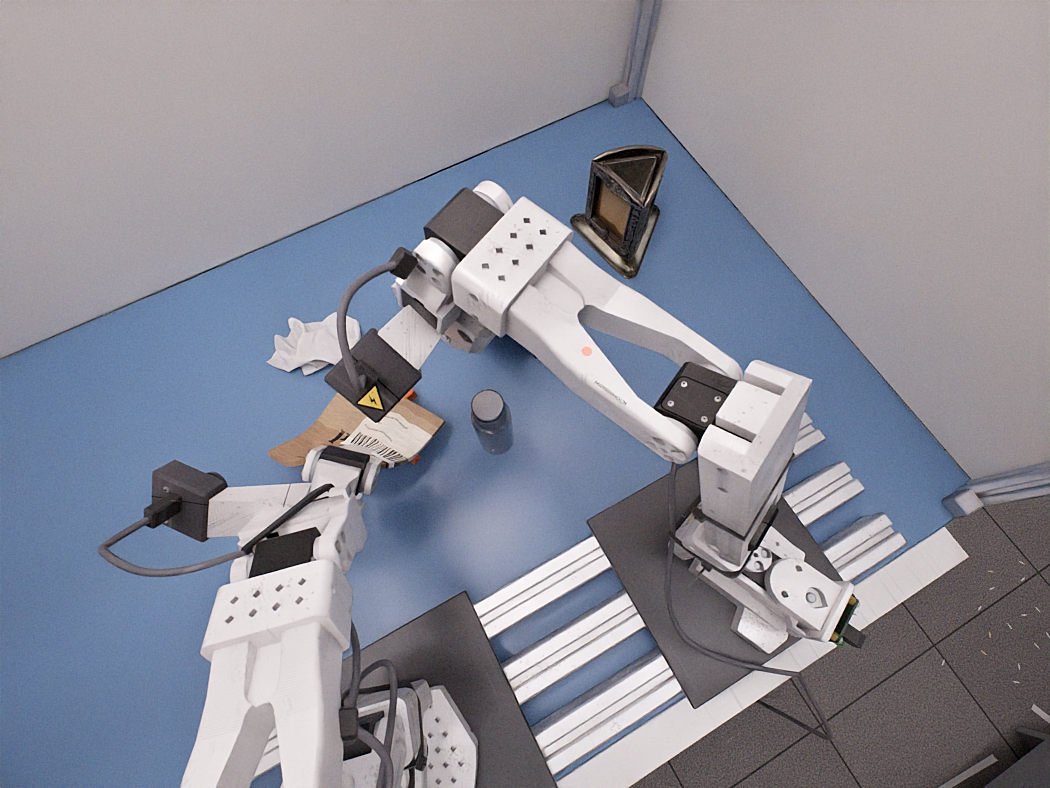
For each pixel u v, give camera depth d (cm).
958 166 36.3
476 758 36.3
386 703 29.0
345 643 23.1
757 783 111.5
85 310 53.7
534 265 22.2
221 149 46.6
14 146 38.8
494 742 37.7
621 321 23.4
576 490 47.7
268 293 55.9
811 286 54.1
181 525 28.9
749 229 57.7
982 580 125.1
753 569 34.5
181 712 41.9
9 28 33.4
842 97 41.6
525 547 46.0
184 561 46.1
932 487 47.3
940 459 48.2
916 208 40.3
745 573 35.5
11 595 45.3
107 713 42.0
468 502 47.5
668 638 39.9
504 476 48.3
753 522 25.2
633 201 47.5
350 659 39.8
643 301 23.4
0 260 45.3
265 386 52.0
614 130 63.3
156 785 40.2
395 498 47.8
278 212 55.2
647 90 63.4
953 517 46.3
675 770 112.6
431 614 40.8
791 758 113.0
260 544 25.3
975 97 33.5
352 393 26.2
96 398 51.8
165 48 38.3
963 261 39.0
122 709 42.1
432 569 45.5
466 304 23.6
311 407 51.1
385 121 52.4
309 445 45.1
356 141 52.7
